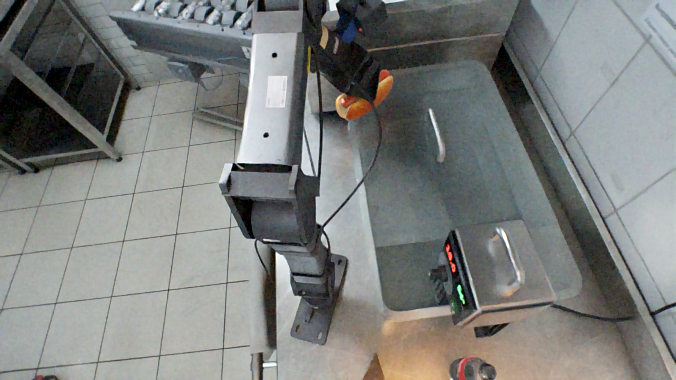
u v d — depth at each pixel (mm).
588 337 654
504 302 396
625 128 625
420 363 658
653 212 588
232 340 1552
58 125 2115
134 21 1531
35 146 2044
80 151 1997
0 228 1953
